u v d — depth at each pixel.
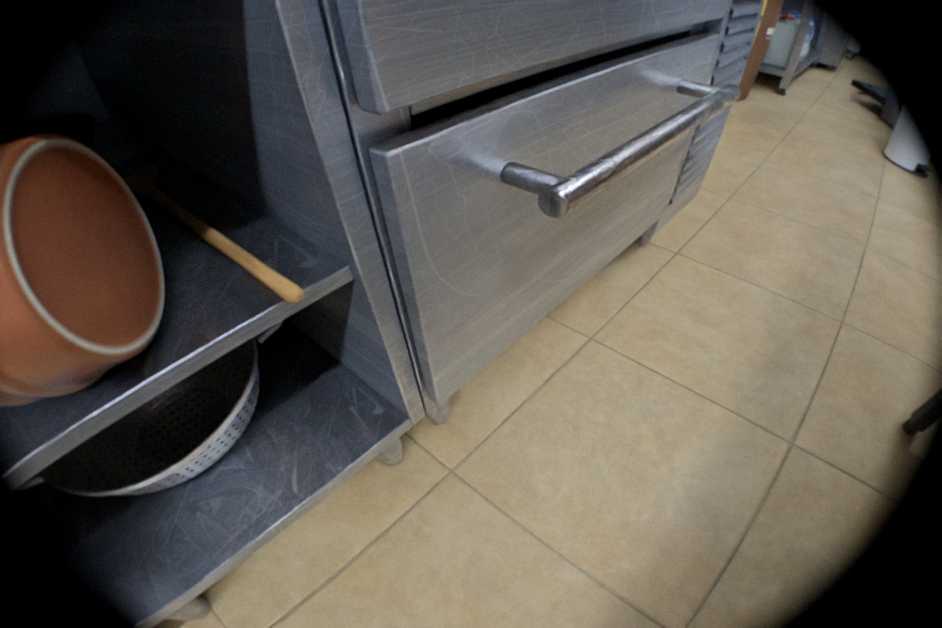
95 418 0.201
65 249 0.162
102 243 0.190
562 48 0.261
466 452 0.575
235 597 0.442
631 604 0.424
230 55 0.205
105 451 0.398
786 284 0.788
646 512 0.501
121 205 0.213
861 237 0.894
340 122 0.206
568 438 0.583
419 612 0.432
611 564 0.459
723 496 0.506
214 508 0.385
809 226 0.930
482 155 0.265
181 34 0.230
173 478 0.329
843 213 0.969
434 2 0.178
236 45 0.194
